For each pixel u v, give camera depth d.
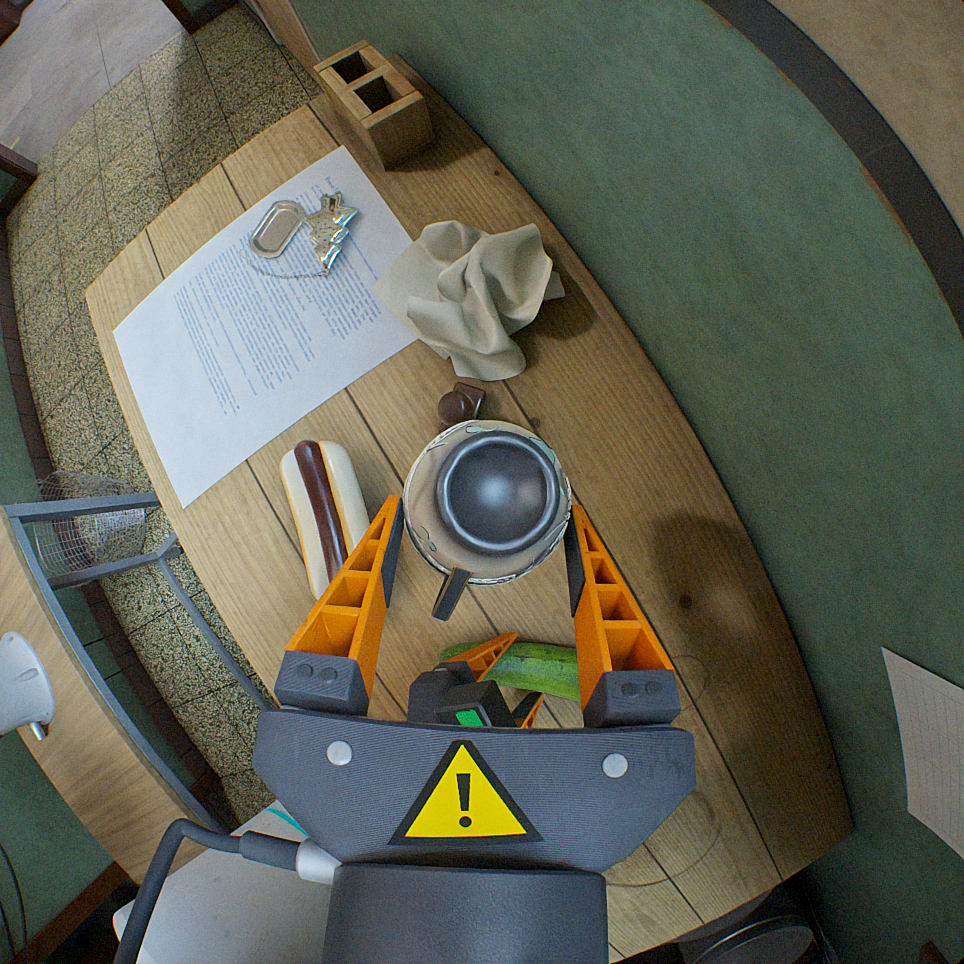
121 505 0.790
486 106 0.338
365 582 0.143
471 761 0.092
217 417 0.430
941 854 0.175
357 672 0.117
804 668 0.391
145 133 1.301
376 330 0.414
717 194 0.182
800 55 0.086
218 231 0.427
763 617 0.394
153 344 0.435
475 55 0.279
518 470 0.149
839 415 0.192
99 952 1.248
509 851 0.076
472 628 0.417
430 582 0.418
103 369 1.330
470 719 0.232
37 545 1.156
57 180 1.351
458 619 0.417
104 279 0.442
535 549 0.155
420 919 0.058
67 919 0.501
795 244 0.156
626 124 0.204
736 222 0.184
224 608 0.437
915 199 0.086
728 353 0.269
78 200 1.337
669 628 0.402
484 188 0.403
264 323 0.423
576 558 0.158
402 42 0.370
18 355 1.345
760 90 0.114
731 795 0.400
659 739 0.096
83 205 1.334
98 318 0.444
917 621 0.184
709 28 0.108
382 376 0.416
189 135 1.283
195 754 1.318
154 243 0.434
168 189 1.293
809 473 0.247
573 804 0.084
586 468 0.404
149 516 1.325
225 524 0.434
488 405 0.409
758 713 0.396
